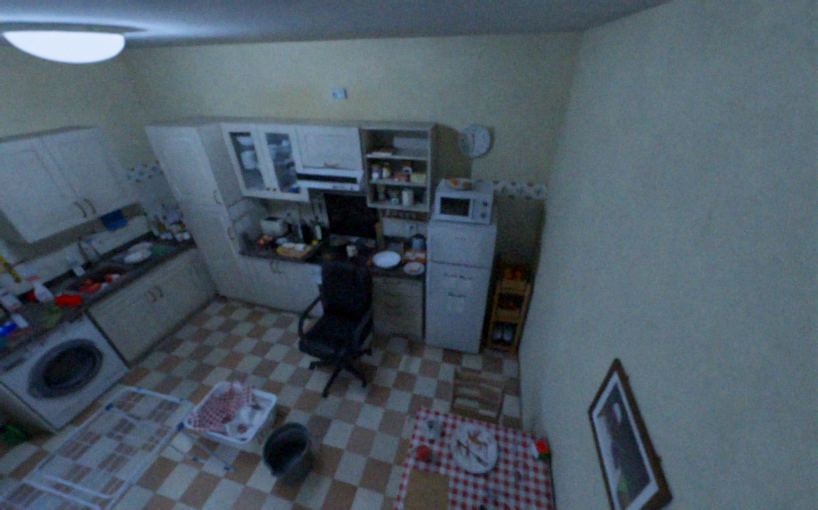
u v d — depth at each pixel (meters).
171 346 3.321
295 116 2.957
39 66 2.579
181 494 2.175
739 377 0.581
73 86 2.799
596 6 1.076
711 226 0.701
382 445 2.428
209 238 3.319
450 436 1.752
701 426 0.657
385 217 3.183
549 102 2.365
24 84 2.510
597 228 1.397
